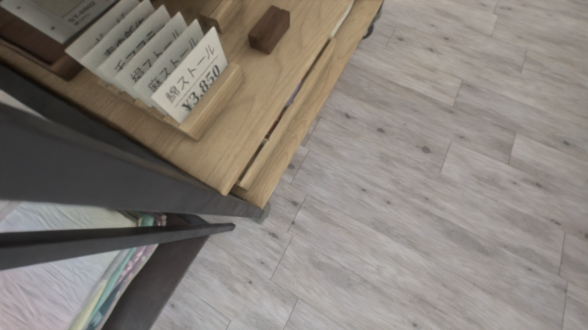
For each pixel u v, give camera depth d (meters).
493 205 0.647
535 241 0.613
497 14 0.901
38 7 0.281
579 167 0.681
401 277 0.589
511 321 0.552
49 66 0.228
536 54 0.829
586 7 0.906
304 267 0.601
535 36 0.859
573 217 0.632
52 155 0.062
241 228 0.638
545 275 0.584
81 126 0.204
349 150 0.713
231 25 0.273
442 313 0.560
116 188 0.088
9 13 0.280
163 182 0.114
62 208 0.358
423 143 0.717
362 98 0.778
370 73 0.814
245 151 0.216
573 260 0.595
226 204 0.230
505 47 0.843
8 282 0.323
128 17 0.185
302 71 0.249
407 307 0.566
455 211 0.644
